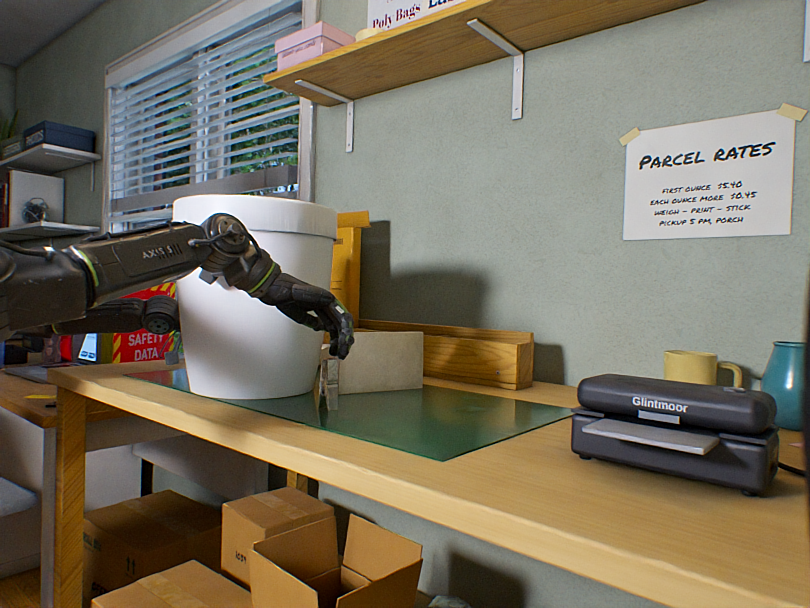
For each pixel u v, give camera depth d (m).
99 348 1.452
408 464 0.594
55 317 0.569
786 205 0.956
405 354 1.038
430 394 0.997
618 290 1.140
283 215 0.878
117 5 2.684
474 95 1.368
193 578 1.230
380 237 1.567
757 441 0.520
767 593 0.352
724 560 0.396
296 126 1.813
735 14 1.009
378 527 1.073
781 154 0.961
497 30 1.179
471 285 1.370
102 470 2.201
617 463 0.622
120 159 2.721
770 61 0.974
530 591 1.262
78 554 1.191
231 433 0.731
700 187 1.042
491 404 0.923
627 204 1.128
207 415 0.791
